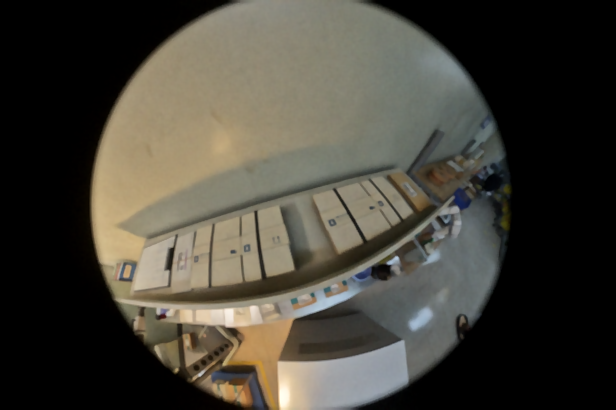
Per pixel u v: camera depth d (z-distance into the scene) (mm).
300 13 60
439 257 1269
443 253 1284
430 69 124
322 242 302
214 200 334
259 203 428
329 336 651
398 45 95
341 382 264
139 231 269
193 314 609
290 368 351
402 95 202
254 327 1040
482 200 1749
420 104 226
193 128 157
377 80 169
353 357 365
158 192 212
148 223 268
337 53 121
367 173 487
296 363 373
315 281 208
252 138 230
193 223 381
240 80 129
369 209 312
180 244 293
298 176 379
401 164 515
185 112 127
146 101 73
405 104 227
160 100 88
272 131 233
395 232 293
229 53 88
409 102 221
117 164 97
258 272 231
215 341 718
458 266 1044
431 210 319
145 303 105
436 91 179
